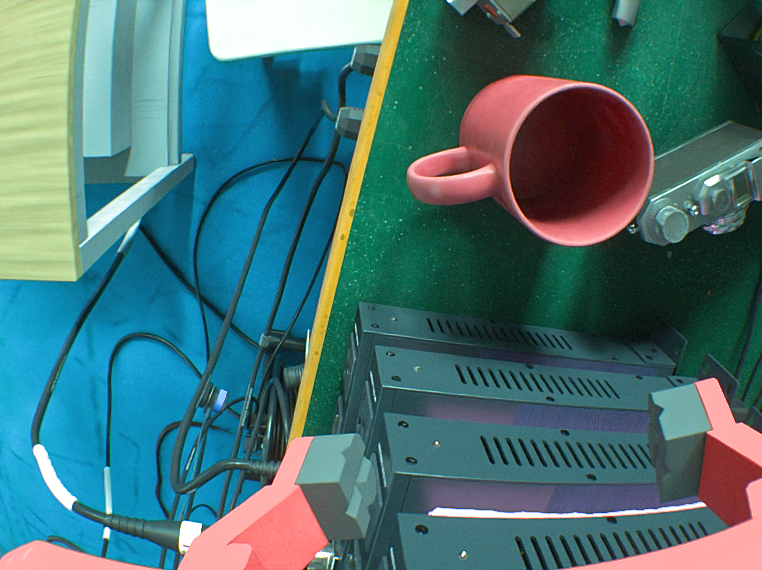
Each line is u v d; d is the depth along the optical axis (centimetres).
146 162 86.6
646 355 38.7
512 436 26.7
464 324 38.4
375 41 56.4
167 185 82.3
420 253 37.8
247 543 9.6
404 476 22.8
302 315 114.7
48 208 46.5
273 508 10.5
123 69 76.5
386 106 34.3
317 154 103.7
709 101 35.6
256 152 102.5
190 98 97.6
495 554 19.2
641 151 27.5
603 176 31.9
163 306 111.3
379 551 24.3
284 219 107.4
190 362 111.4
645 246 39.2
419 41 33.0
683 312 41.6
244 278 58.8
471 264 38.5
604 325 41.2
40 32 40.4
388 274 38.2
